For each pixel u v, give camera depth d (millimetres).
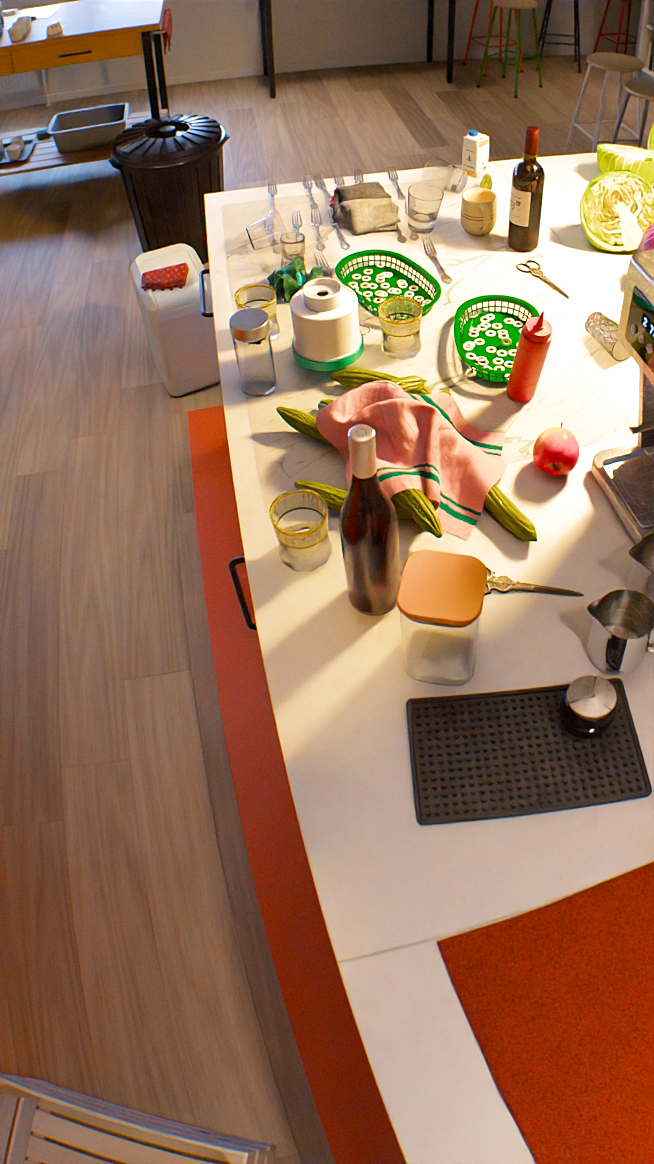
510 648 989
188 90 5381
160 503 2262
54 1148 761
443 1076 535
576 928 677
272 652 954
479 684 941
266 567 1069
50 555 2041
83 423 2515
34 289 3170
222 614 1961
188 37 5342
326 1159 878
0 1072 874
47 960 1121
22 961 1102
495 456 1288
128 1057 986
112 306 3101
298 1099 981
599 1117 497
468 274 1753
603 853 756
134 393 2667
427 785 817
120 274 3307
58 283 3220
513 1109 504
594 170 2272
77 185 4038
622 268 1816
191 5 5218
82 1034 1003
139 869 1351
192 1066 1002
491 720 896
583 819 792
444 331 1570
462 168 2185
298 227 1874
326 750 846
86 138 3821
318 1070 1041
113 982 1119
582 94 4353
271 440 1283
